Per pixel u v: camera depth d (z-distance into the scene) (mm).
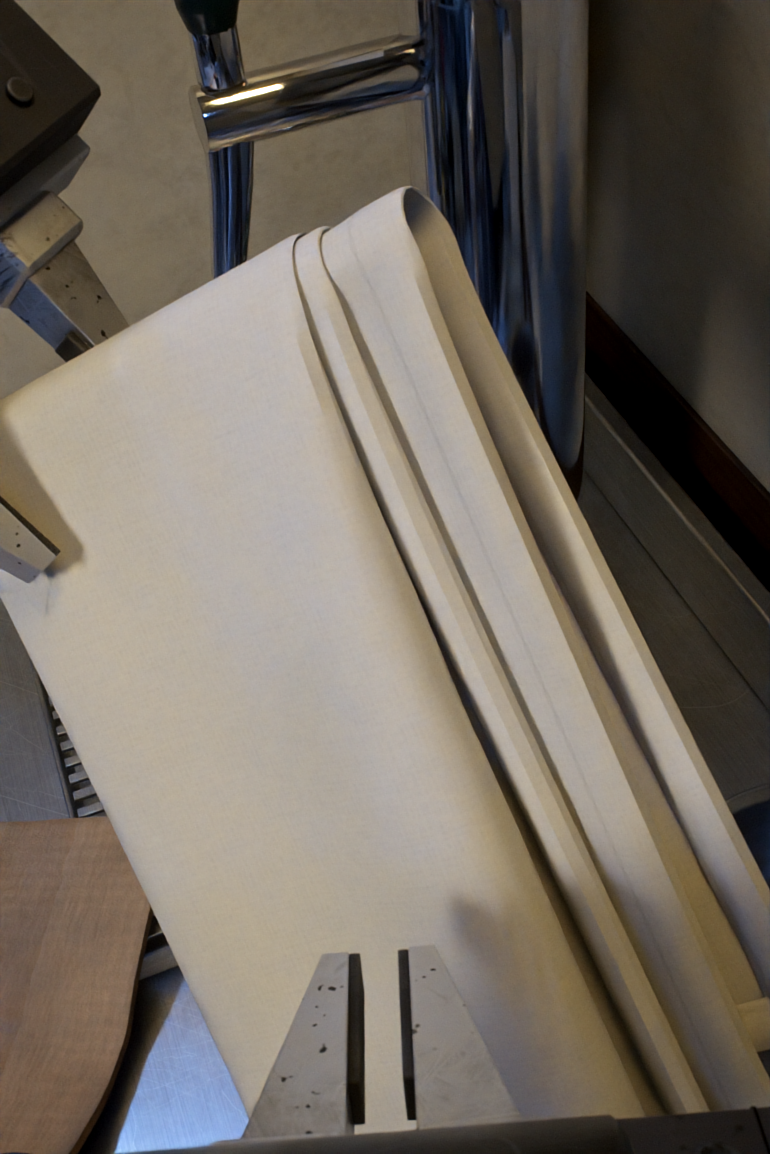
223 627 292
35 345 782
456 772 273
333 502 267
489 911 276
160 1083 634
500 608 275
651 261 825
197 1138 614
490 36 515
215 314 274
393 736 274
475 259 584
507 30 513
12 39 301
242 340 271
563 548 278
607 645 282
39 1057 640
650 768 291
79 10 671
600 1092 281
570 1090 280
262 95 525
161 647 301
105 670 305
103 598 302
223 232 560
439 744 272
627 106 792
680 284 799
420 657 272
